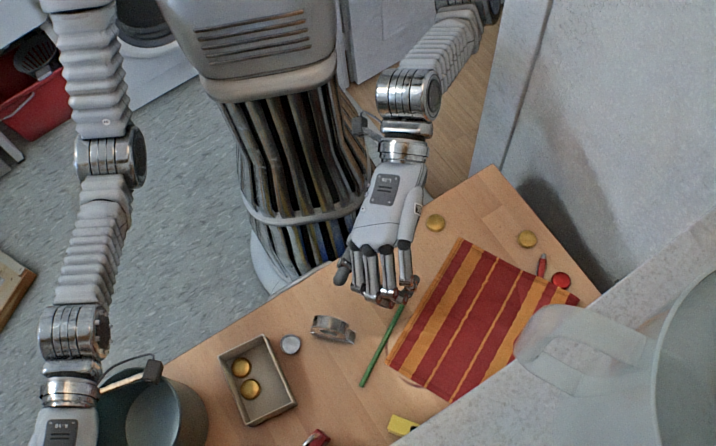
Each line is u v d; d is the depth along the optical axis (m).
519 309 0.771
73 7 0.608
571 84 0.682
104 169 0.732
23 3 1.563
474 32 0.798
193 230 1.897
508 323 0.767
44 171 2.056
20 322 1.807
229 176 1.972
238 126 0.904
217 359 0.779
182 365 0.779
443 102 2.030
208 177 1.978
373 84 2.086
